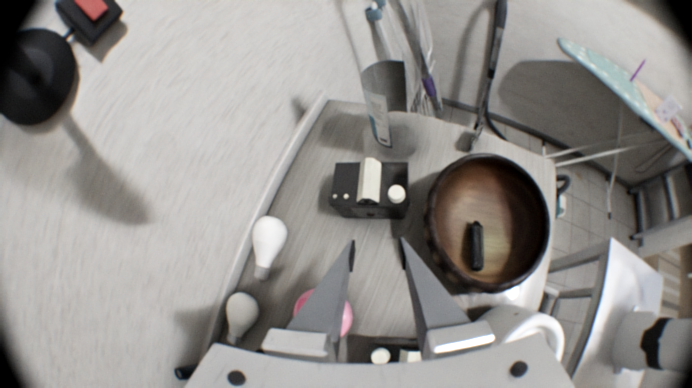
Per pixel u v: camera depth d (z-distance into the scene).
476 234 0.310
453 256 0.315
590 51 0.429
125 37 0.096
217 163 0.303
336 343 0.091
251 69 0.292
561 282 0.923
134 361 0.173
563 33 0.515
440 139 0.412
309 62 0.410
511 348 0.052
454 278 0.260
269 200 0.425
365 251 0.370
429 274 0.120
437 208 0.332
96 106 0.102
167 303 0.252
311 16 0.348
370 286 0.350
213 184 0.307
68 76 0.054
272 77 0.340
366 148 0.435
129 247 0.184
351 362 0.311
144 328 0.204
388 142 0.369
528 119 1.187
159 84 0.168
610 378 0.163
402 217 0.362
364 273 0.359
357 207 0.338
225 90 0.267
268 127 0.381
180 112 0.214
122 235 0.173
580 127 0.918
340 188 0.348
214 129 0.277
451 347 0.065
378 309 0.335
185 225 0.273
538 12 0.516
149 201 0.207
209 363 0.054
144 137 0.177
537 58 0.759
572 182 1.092
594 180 1.037
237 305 0.320
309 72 0.424
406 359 0.236
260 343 0.345
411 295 0.123
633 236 0.741
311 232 0.399
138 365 0.178
